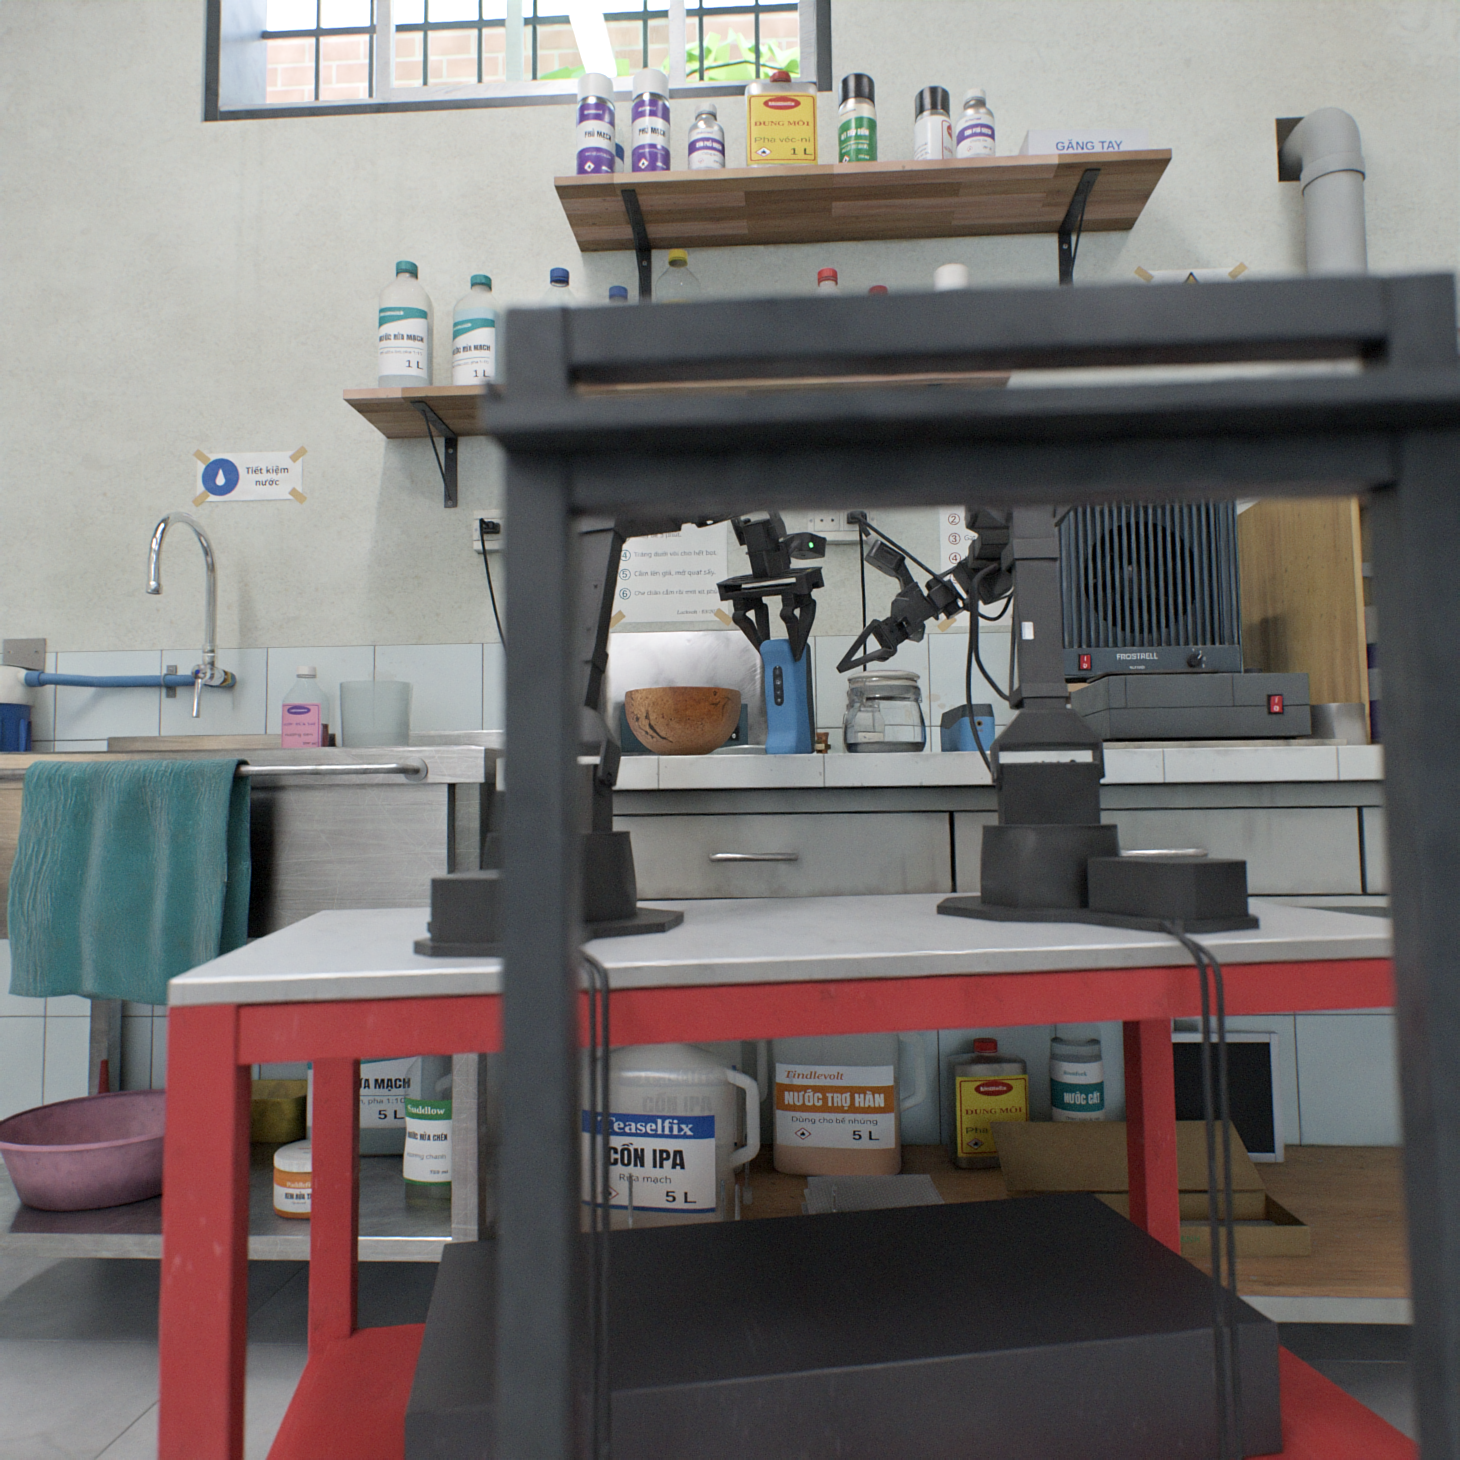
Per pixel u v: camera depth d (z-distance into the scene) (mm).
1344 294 339
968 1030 1889
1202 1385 862
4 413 2071
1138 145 1812
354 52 3903
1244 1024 1863
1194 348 344
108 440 2055
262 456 2034
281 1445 919
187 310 2064
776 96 1822
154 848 1358
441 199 2050
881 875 1347
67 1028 1980
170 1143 666
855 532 1930
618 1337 866
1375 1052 1848
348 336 2042
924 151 1892
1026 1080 1735
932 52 2015
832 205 1877
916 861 1346
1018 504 356
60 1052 1978
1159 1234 1239
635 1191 1431
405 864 1403
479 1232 1385
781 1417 803
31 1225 1442
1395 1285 1282
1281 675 1333
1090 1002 779
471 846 1416
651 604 1972
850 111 1818
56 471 2057
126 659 2022
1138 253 1967
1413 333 337
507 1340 332
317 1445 899
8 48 2122
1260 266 1953
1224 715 1334
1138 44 1994
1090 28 2001
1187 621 1589
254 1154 1731
